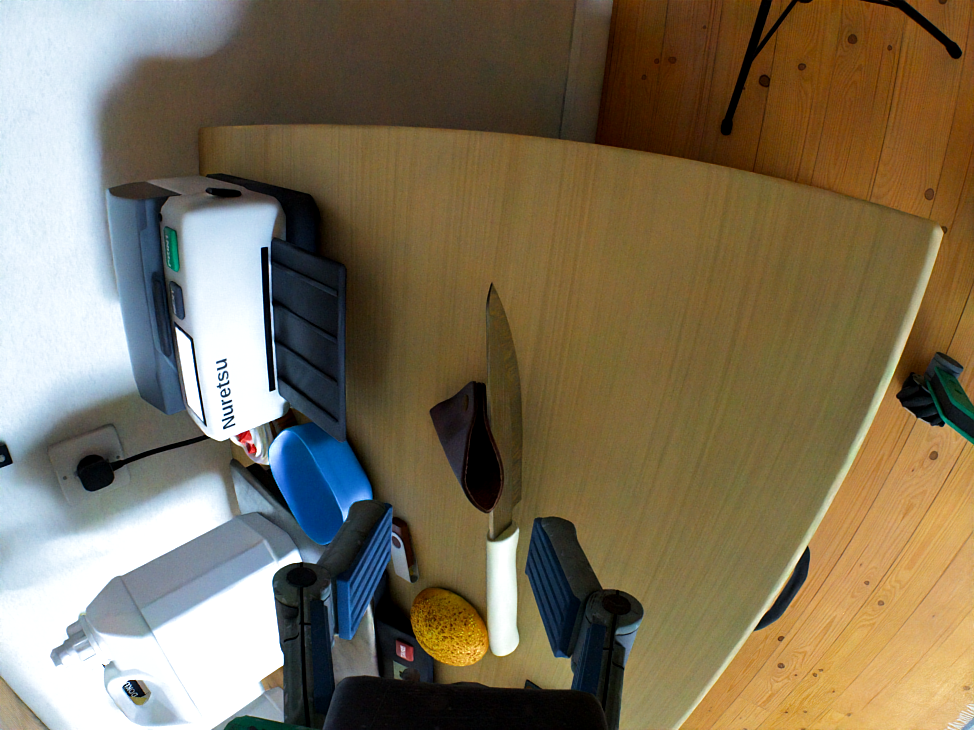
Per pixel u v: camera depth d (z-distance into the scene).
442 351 0.304
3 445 0.379
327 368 0.309
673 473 0.228
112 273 0.432
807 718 1.081
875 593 0.907
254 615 0.418
